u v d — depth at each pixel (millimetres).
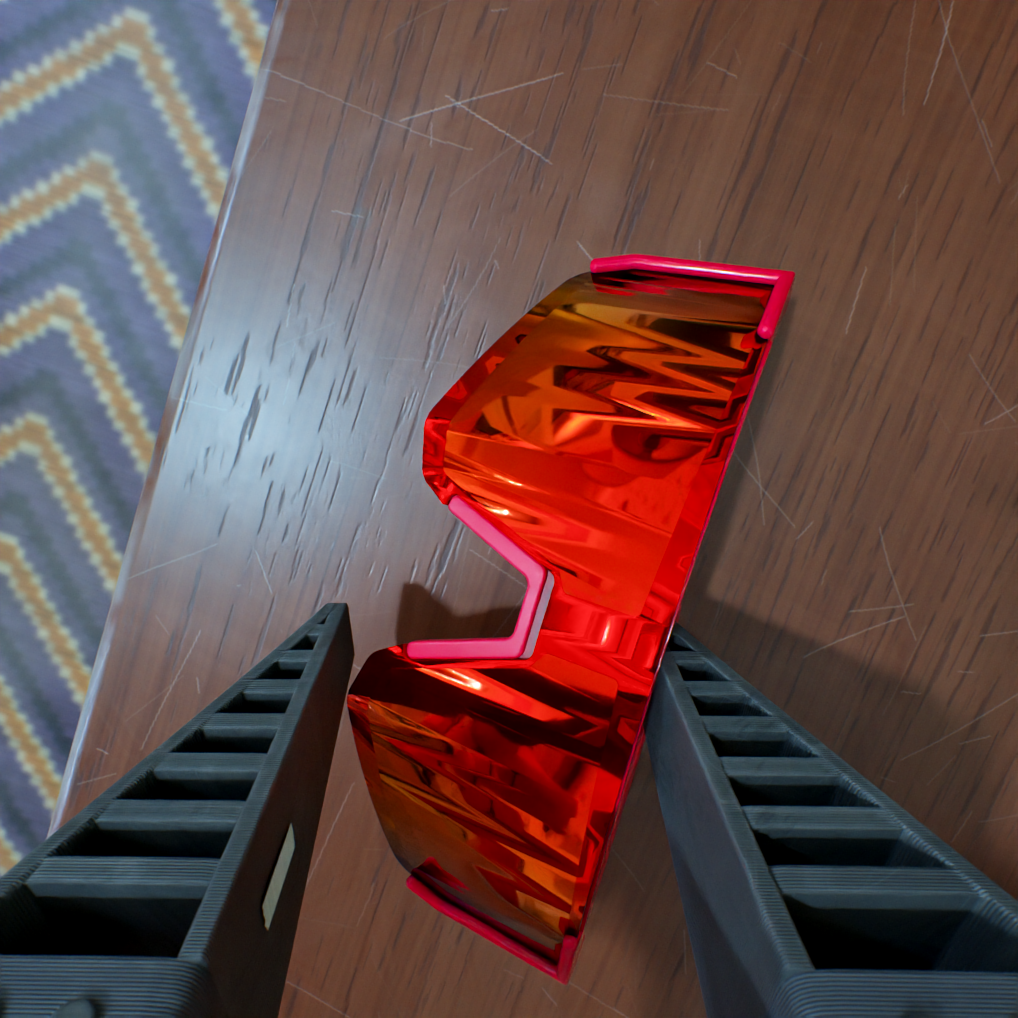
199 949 64
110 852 83
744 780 86
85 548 1005
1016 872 158
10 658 1035
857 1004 59
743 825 77
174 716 162
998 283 140
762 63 136
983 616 150
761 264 142
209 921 67
